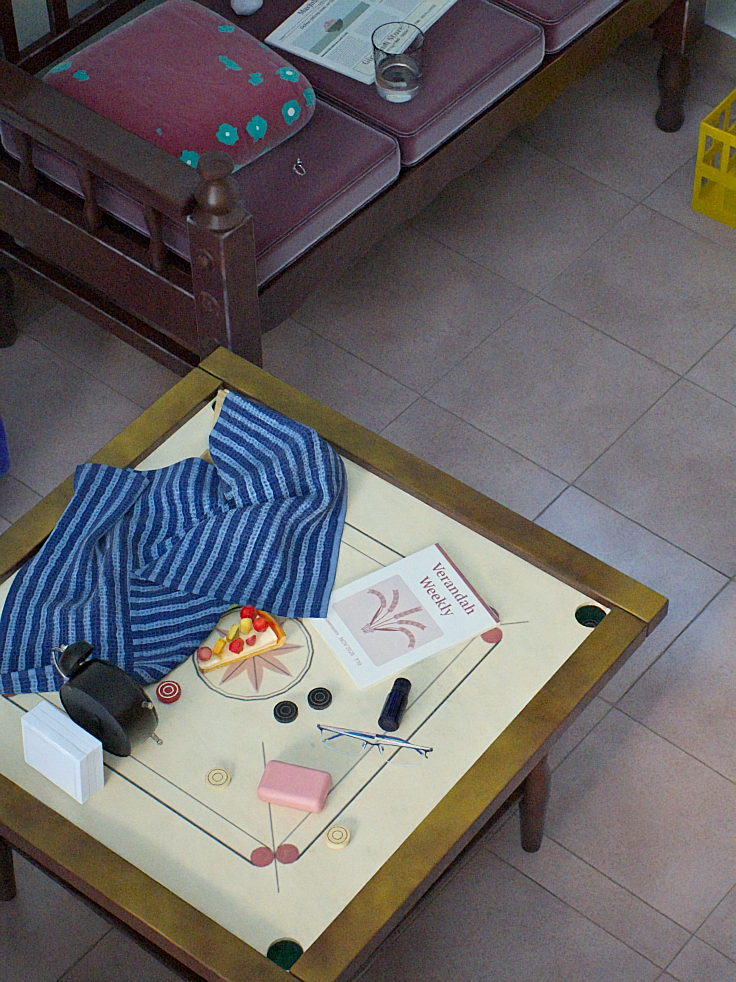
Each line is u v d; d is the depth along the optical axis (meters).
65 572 2.980
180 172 3.332
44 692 2.854
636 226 4.184
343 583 2.982
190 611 2.925
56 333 3.965
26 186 3.583
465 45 3.773
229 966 2.584
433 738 2.820
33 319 3.988
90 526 3.026
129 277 3.533
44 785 2.761
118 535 2.985
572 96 4.432
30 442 3.792
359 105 3.667
